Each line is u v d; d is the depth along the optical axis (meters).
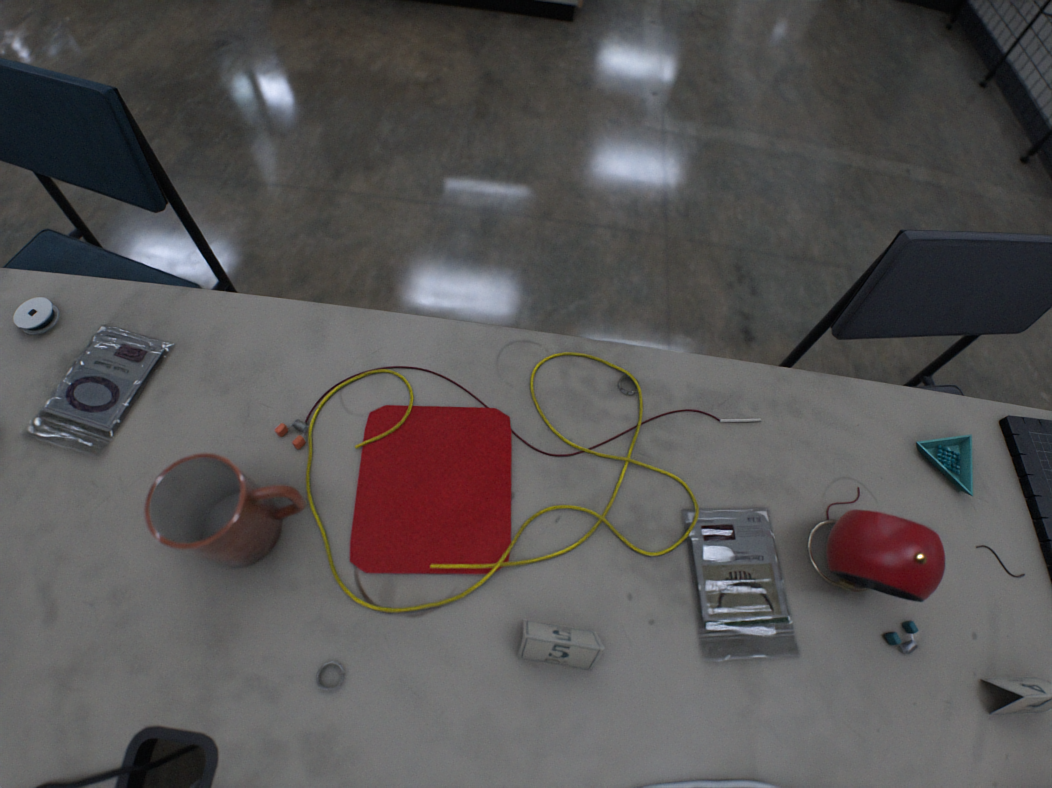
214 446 0.533
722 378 0.624
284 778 0.417
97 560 0.475
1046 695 0.451
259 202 1.657
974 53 2.615
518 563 0.505
